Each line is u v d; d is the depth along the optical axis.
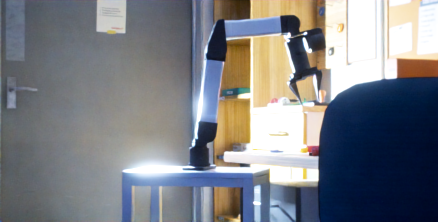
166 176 2.634
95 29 4.407
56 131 4.330
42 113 4.308
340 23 3.835
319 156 1.689
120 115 4.444
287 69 4.022
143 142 4.483
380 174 1.631
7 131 4.248
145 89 4.492
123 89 4.452
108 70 4.427
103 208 4.405
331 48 3.909
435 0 3.206
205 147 2.774
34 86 4.297
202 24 4.486
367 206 1.632
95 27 4.407
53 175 4.321
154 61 4.511
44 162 4.307
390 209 1.621
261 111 3.851
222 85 4.429
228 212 4.428
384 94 1.649
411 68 2.873
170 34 4.544
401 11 3.417
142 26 4.492
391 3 3.477
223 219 4.310
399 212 1.617
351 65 3.807
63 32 4.351
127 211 2.659
